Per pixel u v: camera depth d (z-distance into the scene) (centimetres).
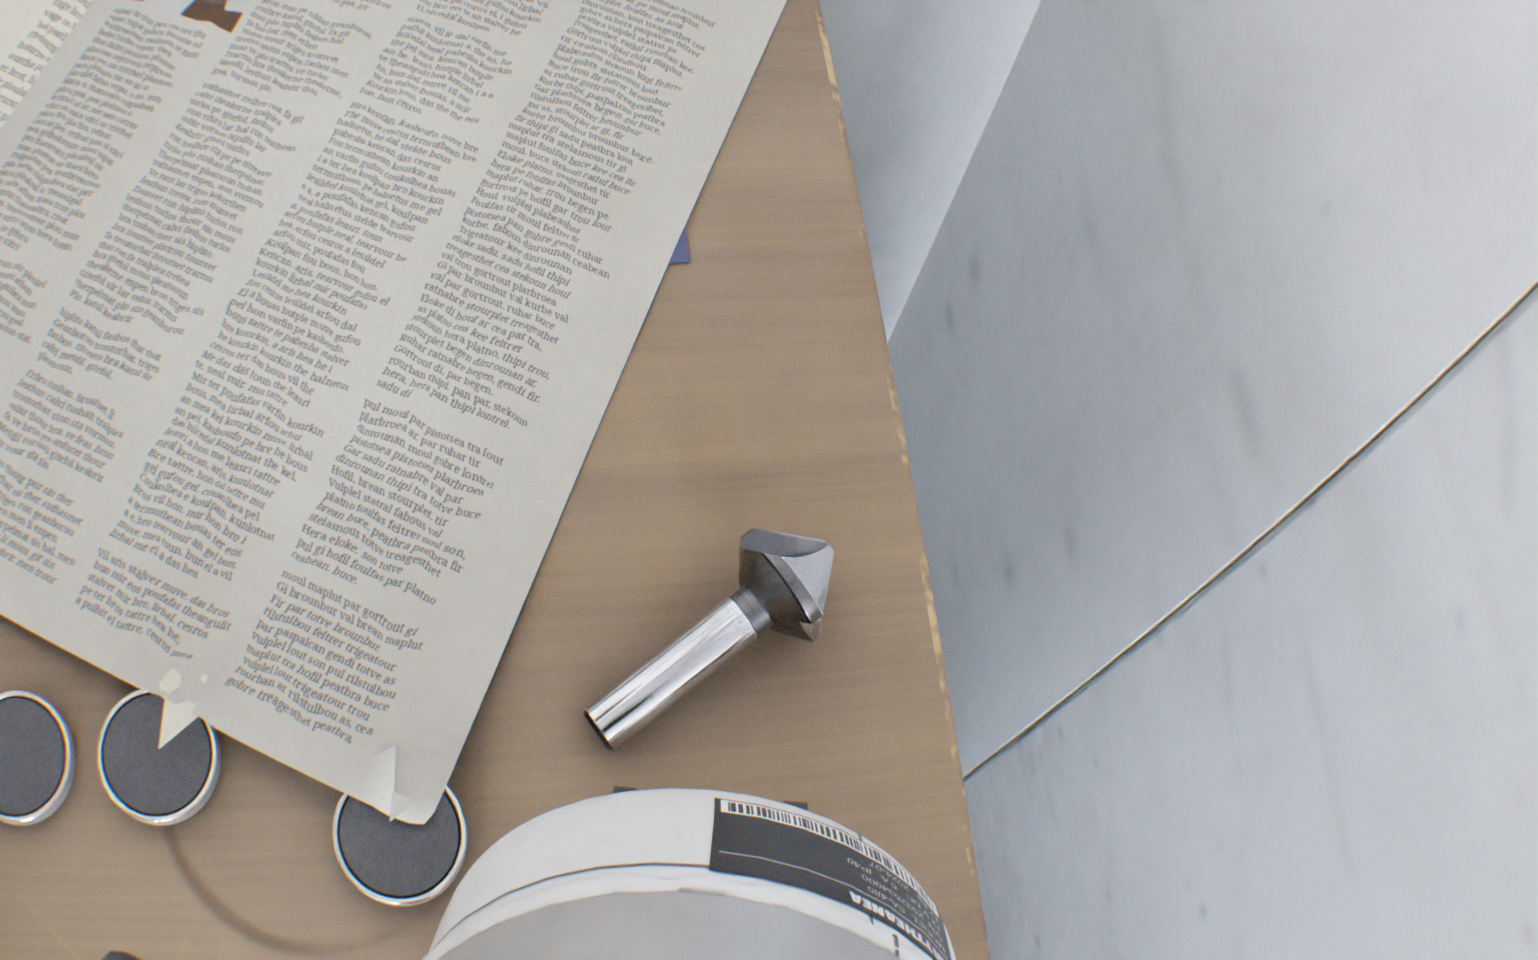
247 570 31.4
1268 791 52.3
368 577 31.9
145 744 28.8
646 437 34.9
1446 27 38.2
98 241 34.5
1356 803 45.8
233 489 32.2
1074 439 71.5
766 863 16.1
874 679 33.2
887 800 31.9
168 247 34.8
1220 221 54.7
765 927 12.4
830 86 40.8
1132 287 63.6
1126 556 65.7
